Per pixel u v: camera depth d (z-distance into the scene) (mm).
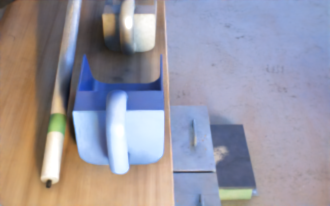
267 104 2907
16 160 737
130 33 884
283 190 2390
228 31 3555
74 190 693
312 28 3607
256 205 2316
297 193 2377
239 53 3331
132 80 899
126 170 671
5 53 962
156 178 713
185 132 1781
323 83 3079
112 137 621
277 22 3668
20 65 931
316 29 3596
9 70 918
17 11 1094
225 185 2265
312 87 3044
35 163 733
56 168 694
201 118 1842
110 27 940
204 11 3779
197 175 1618
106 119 623
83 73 753
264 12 3785
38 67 927
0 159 738
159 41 1005
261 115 2828
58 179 693
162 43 999
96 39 1007
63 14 1086
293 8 3843
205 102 2913
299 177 2458
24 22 1056
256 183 2423
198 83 3059
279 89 3023
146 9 935
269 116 2822
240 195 2316
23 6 1112
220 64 3225
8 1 581
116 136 620
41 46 983
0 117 813
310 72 3170
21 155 746
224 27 3599
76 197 684
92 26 1048
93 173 719
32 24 1050
